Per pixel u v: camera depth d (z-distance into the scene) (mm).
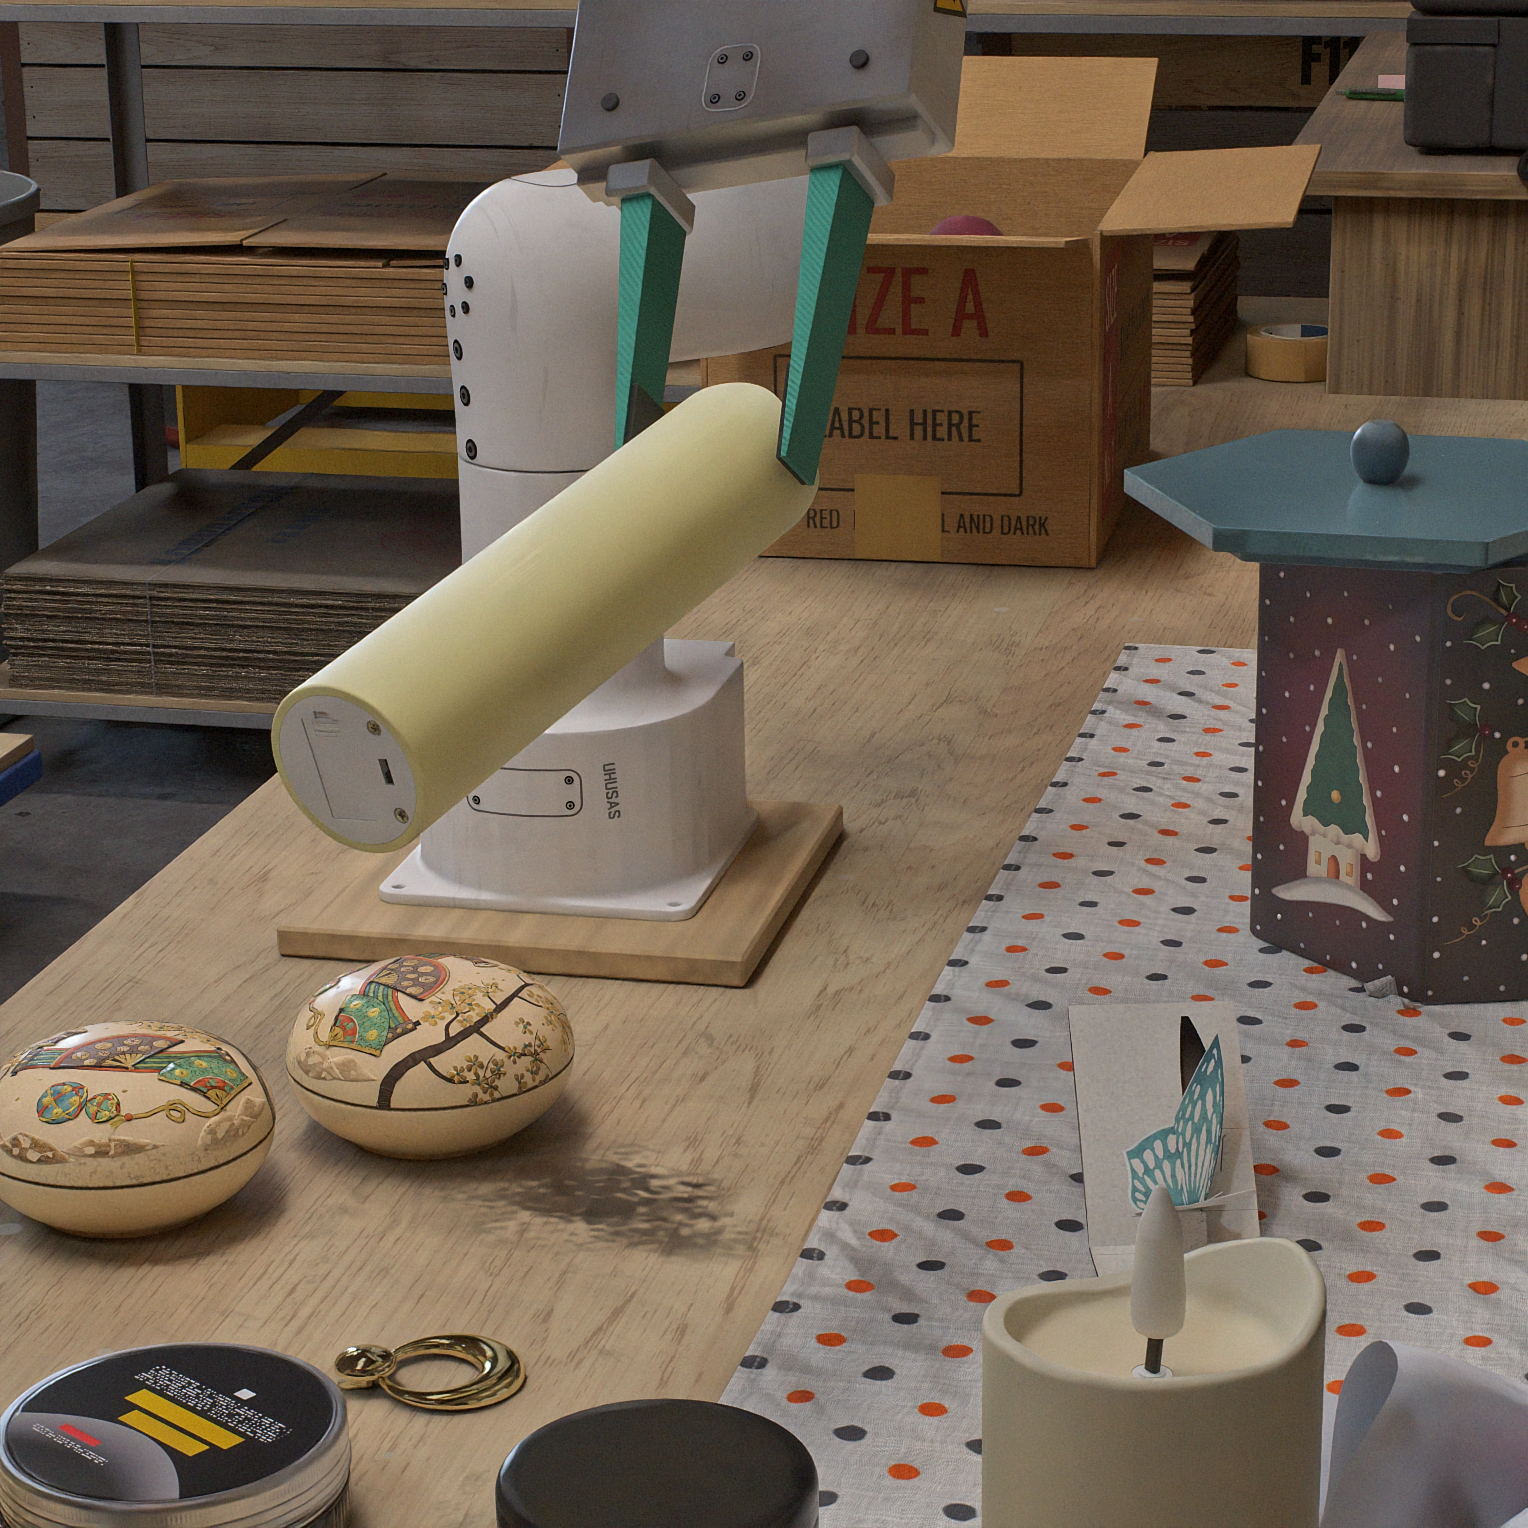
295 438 6008
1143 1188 1137
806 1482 843
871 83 1087
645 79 1128
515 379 1369
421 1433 1035
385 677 940
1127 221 1924
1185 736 1661
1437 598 1289
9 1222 1176
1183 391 2399
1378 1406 907
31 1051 1178
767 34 1113
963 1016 1334
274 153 7070
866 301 1936
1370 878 1344
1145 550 1995
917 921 1434
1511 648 1296
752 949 1375
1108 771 1613
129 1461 952
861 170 1090
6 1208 1186
